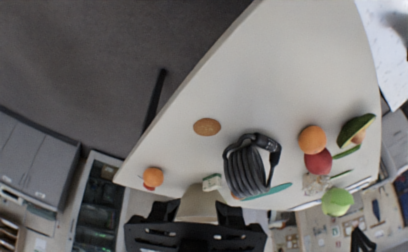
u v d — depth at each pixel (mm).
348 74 181
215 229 140
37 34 717
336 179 593
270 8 135
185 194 508
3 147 1085
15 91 1093
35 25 662
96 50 891
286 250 5105
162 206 185
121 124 1497
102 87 1139
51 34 745
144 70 1033
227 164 316
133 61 975
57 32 744
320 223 4531
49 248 1252
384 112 1165
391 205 2486
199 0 683
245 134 291
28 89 1094
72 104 1279
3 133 1131
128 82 1110
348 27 128
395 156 947
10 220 1036
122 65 995
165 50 920
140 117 1411
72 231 1237
